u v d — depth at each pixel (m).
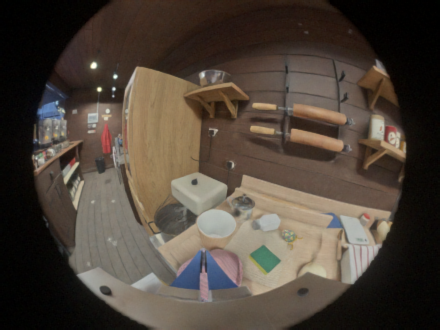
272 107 0.440
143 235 0.853
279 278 0.129
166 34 0.647
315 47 0.258
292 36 0.311
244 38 0.496
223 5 0.325
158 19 0.391
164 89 0.519
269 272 0.153
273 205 0.399
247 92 0.588
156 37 0.652
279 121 0.511
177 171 0.745
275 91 0.494
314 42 0.245
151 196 0.592
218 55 0.650
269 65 0.468
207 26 0.604
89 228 0.492
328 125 0.351
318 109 0.306
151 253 0.672
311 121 0.406
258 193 0.606
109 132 1.990
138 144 0.481
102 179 1.573
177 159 0.726
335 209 0.323
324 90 0.323
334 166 0.350
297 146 0.472
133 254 0.567
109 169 2.095
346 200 0.290
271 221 0.303
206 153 0.853
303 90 0.396
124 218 0.966
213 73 0.472
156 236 0.552
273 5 0.224
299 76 0.387
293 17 0.224
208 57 0.707
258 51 0.477
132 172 0.475
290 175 0.510
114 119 2.047
